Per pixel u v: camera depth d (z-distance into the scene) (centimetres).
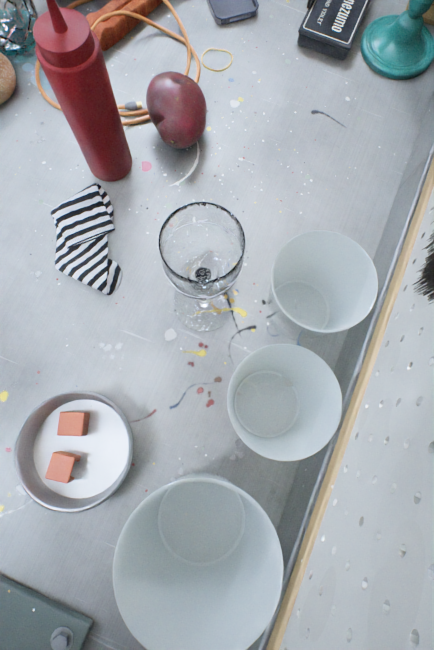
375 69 53.2
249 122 51.3
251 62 53.4
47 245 46.8
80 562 39.4
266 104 51.9
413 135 51.5
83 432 40.3
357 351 38.4
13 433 42.0
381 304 38.4
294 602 28.0
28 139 49.9
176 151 50.0
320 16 52.5
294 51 53.9
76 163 49.3
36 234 47.1
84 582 39.0
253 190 49.1
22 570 39.1
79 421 40.1
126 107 50.4
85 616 38.2
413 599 16.4
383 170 50.2
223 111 51.5
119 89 51.9
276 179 49.5
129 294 45.7
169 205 48.4
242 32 54.4
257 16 55.1
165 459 41.8
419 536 17.7
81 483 40.7
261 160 50.1
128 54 53.1
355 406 31.3
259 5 55.5
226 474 41.6
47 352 44.0
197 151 50.1
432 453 19.3
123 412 42.8
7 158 49.2
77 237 46.6
